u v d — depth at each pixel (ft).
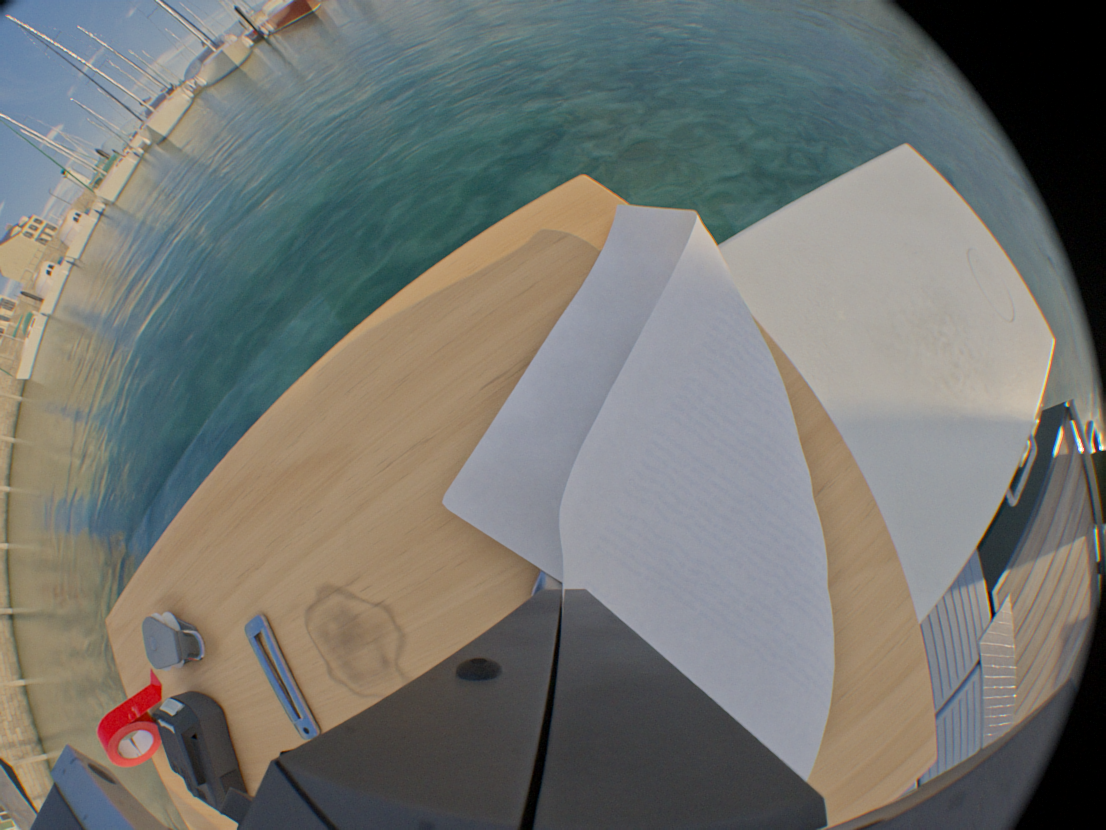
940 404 0.558
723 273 0.356
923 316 0.574
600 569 0.427
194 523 0.946
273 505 0.813
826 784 0.302
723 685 0.364
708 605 0.401
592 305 0.579
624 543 0.434
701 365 0.384
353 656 0.690
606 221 0.590
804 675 0.304
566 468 0.540
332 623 0.716
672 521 0.422
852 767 0.283
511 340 0.640
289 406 0.830
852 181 0.665
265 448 0.847
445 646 0.622
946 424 0.542
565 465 0.541
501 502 0.541
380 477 0.708
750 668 0.349
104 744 0.764
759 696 0.329
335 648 0.708
